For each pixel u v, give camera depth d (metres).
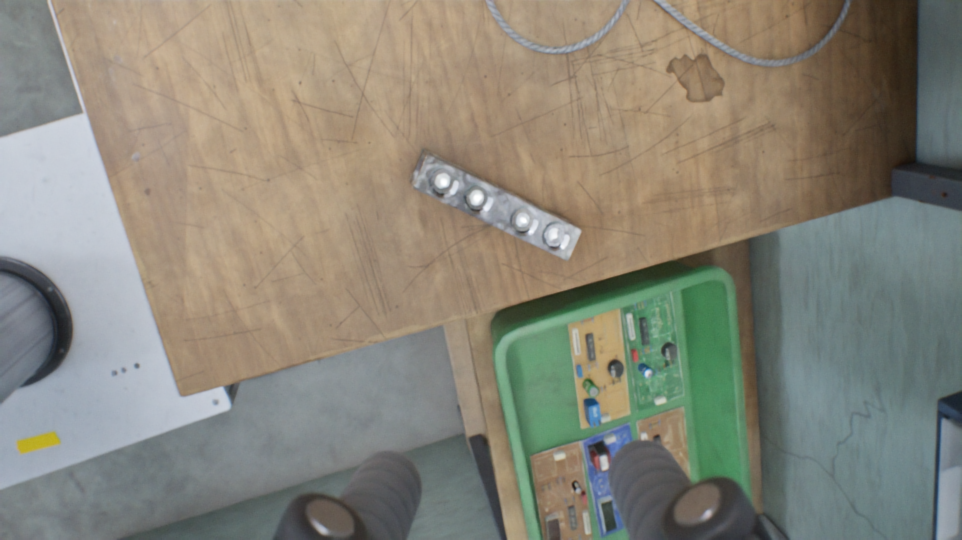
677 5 0.493
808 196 0.561
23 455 0.980
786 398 0.874
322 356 0.494
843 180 0.566
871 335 0.686
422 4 0.451
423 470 1.403
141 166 0.433
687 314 0.860
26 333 0.854
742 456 0.819
